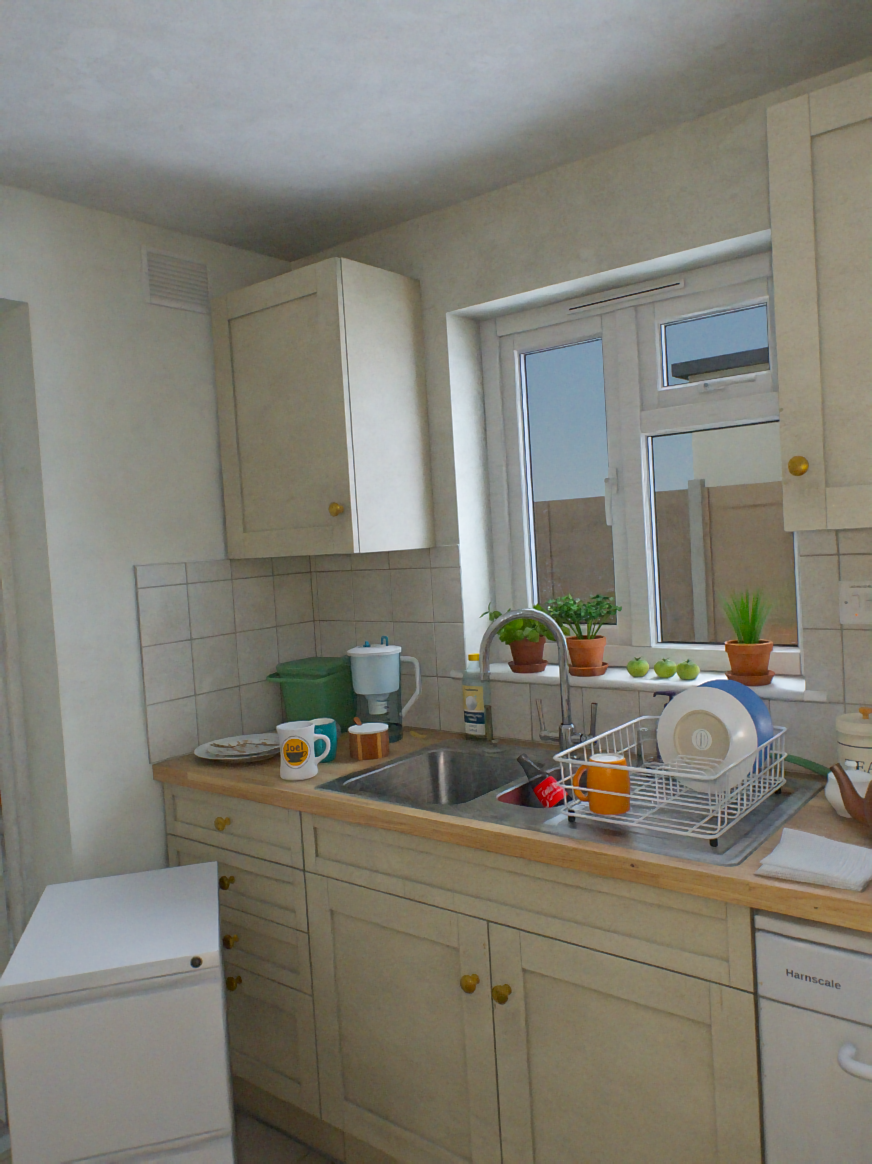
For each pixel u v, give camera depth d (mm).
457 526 2388
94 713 2177
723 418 2072
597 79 1716
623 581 2282
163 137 1847
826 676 1819
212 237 2456
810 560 1822
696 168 1917
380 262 2490
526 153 2034
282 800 1970
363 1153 2022
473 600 2430
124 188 2092
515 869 1619
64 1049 1589
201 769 2197
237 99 1709
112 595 2221
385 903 1831
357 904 1883
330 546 2223
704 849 1470
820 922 1305
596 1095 1555
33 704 2190
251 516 2415
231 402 2420
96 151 1892
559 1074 1601
